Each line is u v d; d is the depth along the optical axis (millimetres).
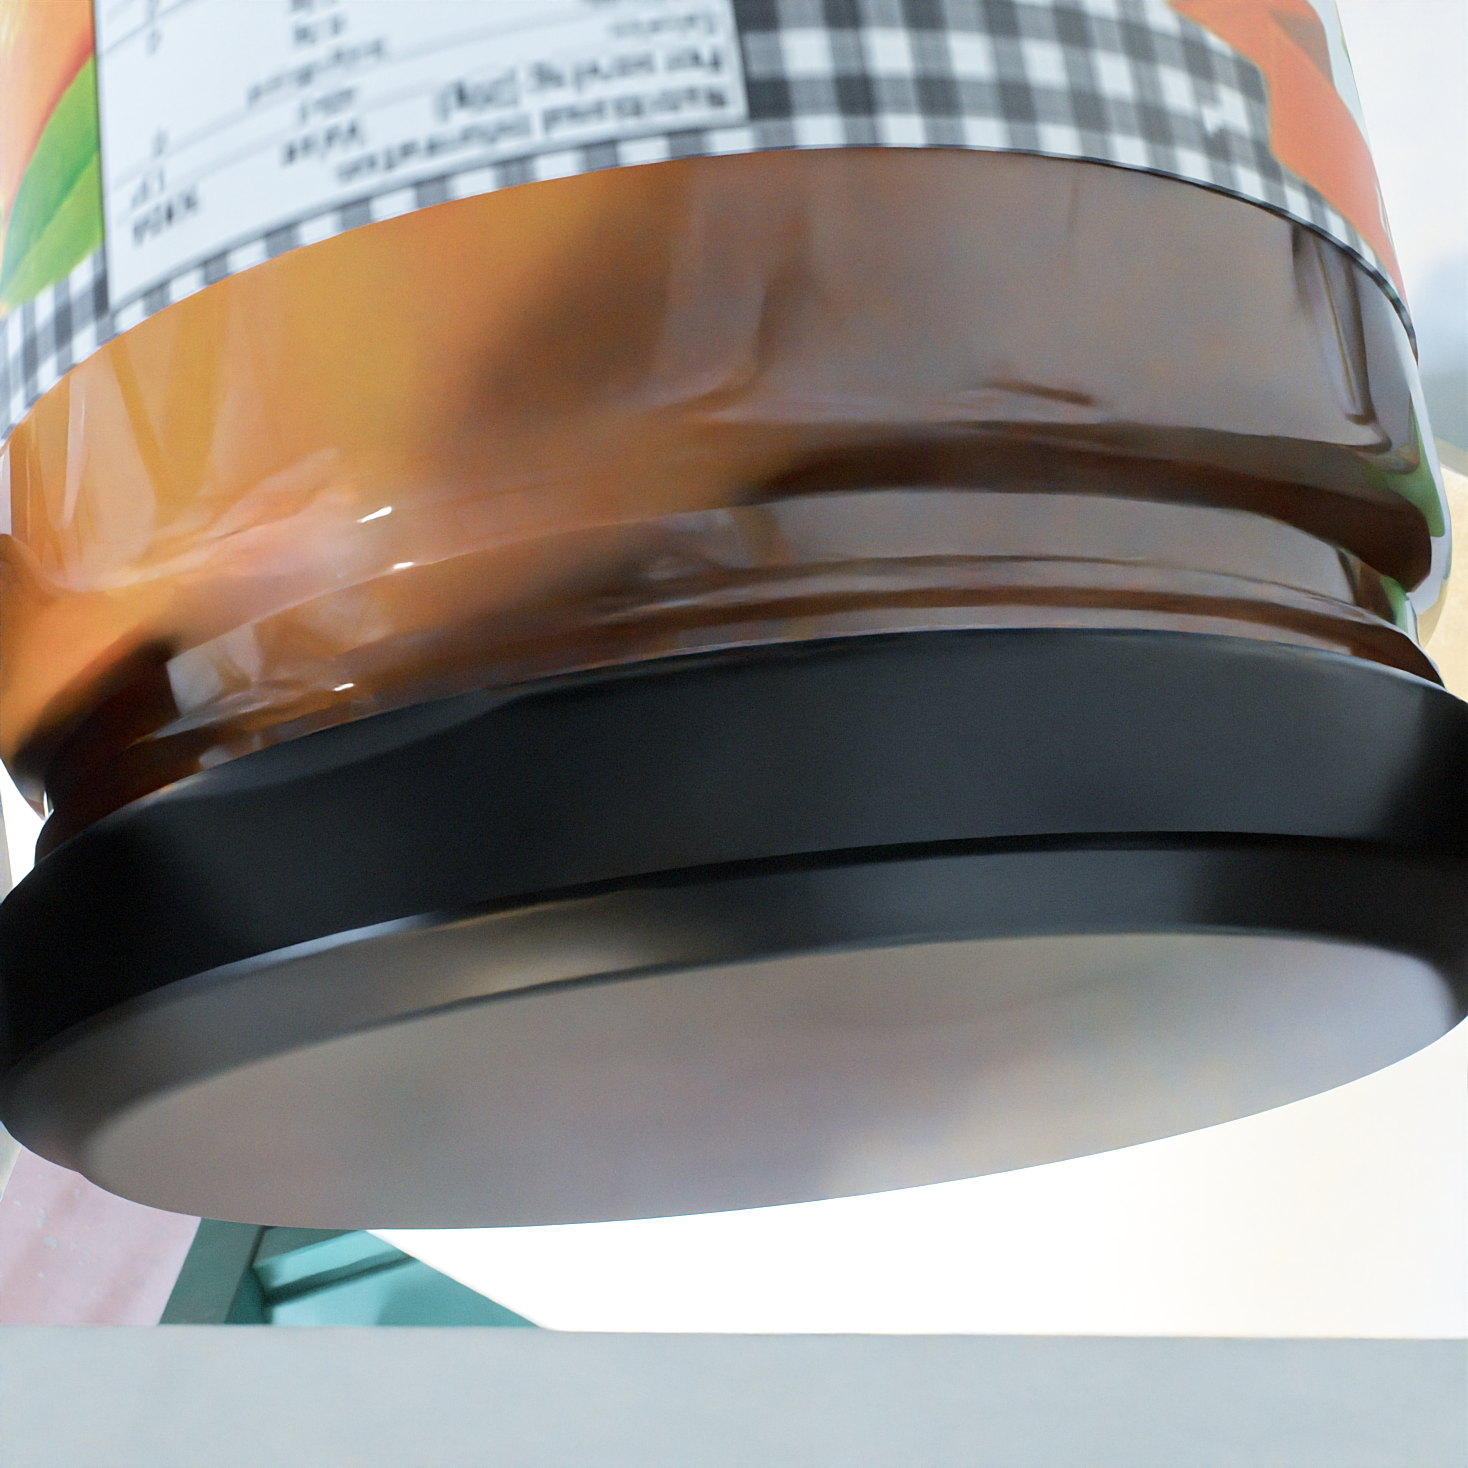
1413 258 385
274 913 94
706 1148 126
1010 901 92
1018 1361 52
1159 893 94
